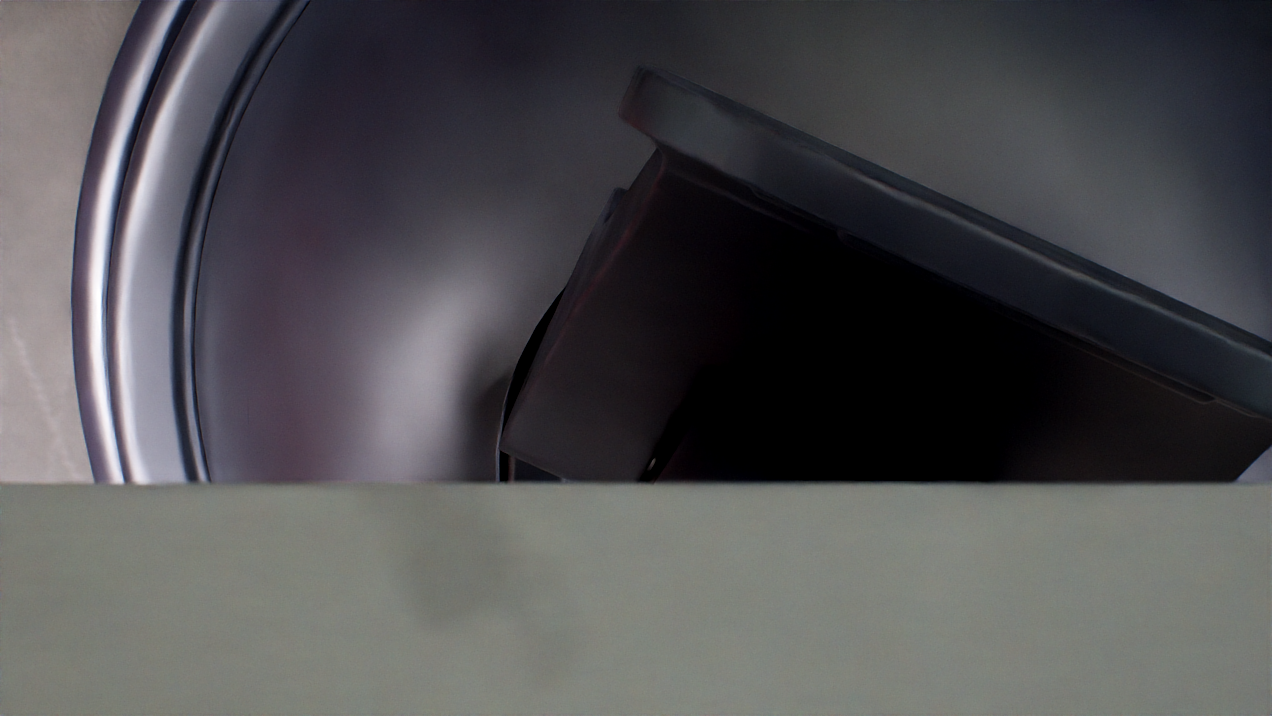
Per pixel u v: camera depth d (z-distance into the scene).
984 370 0.092
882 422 0.096
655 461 0.105
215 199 0.121
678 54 0.108
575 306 0.096
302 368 0.114
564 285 0.108
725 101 0.083
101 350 0.127
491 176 0.109
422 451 0.111
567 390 0.100
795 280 0.091
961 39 0.108
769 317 0.093
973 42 0.108
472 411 0.110
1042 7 0.109
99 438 0.128
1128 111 0.109
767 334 0.094
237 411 0.118
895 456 0.098
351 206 0.112
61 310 0.129
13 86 0.126
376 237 0.111
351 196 0.112
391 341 0.111
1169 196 0.109
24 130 0.127
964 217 0.077
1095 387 0.091
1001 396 0.093
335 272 0.113
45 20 0.125
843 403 0.096
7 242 0.128
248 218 0.117
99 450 0.128
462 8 0.112
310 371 0.114
